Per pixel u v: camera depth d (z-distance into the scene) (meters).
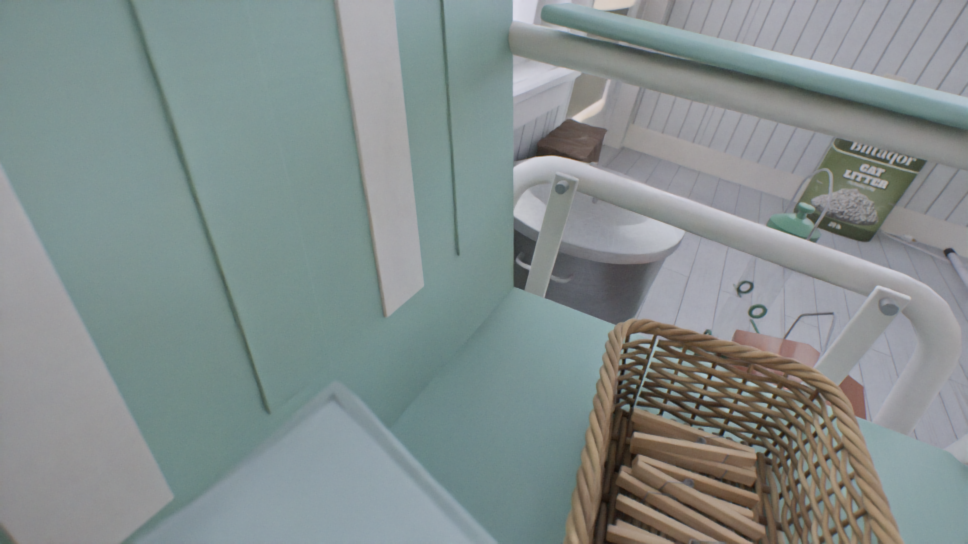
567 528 0.226
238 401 0.230
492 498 0.317
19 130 0.141
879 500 0.252
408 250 0.325
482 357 0.426
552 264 0.521
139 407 0.188
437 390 0.389
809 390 0.337
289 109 0.222
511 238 0.487
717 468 0.334
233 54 0.191
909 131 0.305
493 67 0.383
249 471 0.123
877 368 1.148
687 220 0.452
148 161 0.173
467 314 0.432
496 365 0.419
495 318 0.472
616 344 0.335
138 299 0.180
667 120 2.045
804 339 1.196
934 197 1.746
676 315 1.191
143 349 0.185
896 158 1.576
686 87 0.352
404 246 0.320
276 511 0.107
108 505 0.183
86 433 0.171
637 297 0.761
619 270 0.693
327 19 0.231
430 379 0.395
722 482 0.337
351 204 0.271
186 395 0.205
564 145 0.966
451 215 0.372
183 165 0.185
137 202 0.173
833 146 1.682
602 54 0.369
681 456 0.337
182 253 0.191
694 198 1.814
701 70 0.346
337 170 0.256
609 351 0.328
